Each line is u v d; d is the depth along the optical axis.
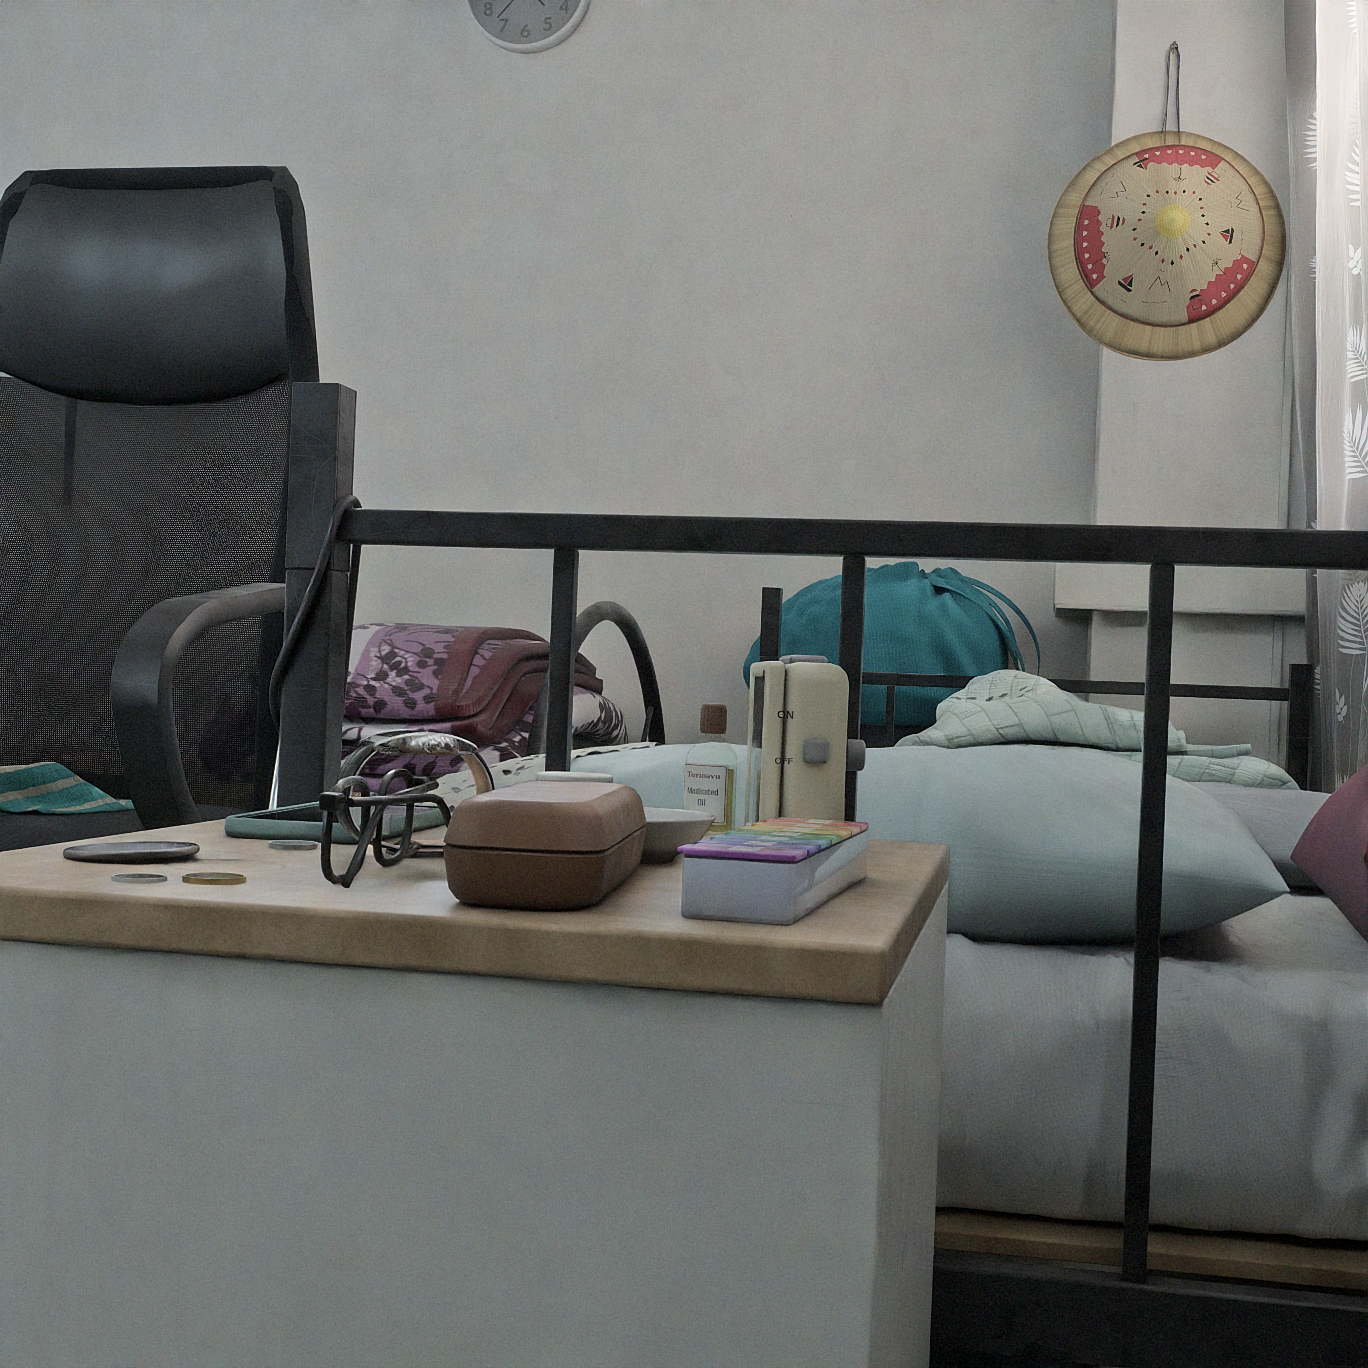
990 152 3.473
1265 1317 1.041
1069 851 1.151
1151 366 3.155
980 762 1.254
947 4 3.492
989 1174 1.128
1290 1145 1.087
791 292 3.547
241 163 3.777
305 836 0.884
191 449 1.887
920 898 0.774
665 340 3.595
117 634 1.815
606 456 3.617
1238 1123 1.094
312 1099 0.648
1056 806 1.188
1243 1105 1.094
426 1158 0.640
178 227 1.892
